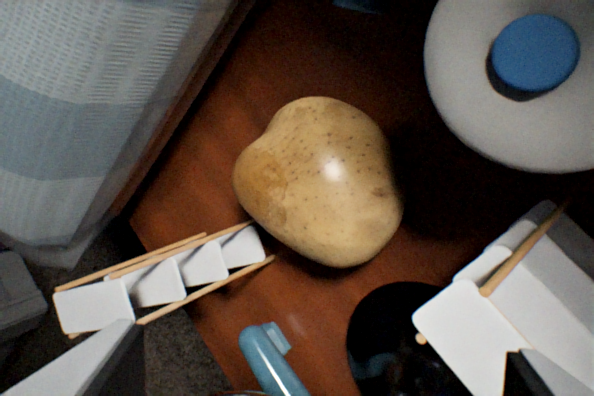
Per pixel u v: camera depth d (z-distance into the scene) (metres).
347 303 0.304
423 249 0.270
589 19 0.125
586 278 0.182
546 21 0.126
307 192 0.239
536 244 0.190
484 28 0.140
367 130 0.246
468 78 0.145
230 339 0.372
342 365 0.313
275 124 0.261
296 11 0.297
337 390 0.318
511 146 0.142
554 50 0.126
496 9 0.138
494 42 0.135
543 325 0.163
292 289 0.329
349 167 0.237
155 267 0.282
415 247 0.273
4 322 1.541
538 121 0.135
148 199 0.407
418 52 0.256
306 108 0.253
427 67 0.156
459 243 0.258
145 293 0.291
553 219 0.195
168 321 1.272
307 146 0.242
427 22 0.252
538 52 0.128
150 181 0.402
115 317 0.255
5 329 1.559
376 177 0.238
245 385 0.369
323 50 0.290
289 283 0.330
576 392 0.076
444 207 0.260
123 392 0.087
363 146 0.241
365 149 0.241
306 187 0.239
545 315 0.162
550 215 0.198
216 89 0.345
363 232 0.238
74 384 0.076
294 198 0.242
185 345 1.245
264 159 0.251
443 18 0.149
